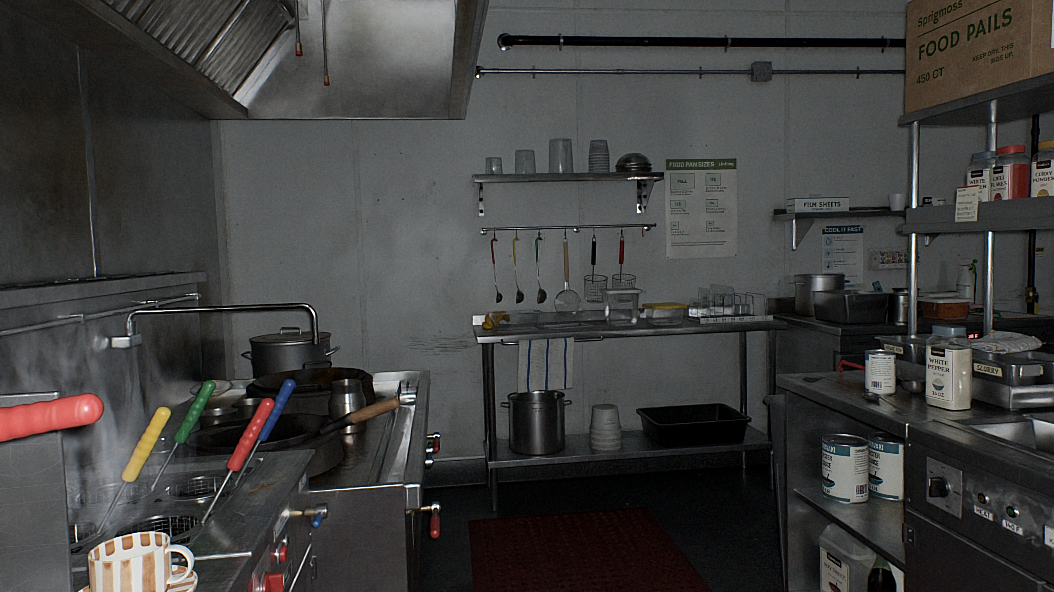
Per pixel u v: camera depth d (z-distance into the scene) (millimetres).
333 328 3718
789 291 4058
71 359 1908
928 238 4134
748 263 4012
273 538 1187
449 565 2905
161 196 2784
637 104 3859
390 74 3504
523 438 3535
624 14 3815
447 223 3762
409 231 3737
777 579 2713
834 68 4000
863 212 3818
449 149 3736
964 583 1458
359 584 1569
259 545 1045
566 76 3795
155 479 1330
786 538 2239
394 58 3502
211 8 2606
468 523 3334
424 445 1891
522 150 3790
